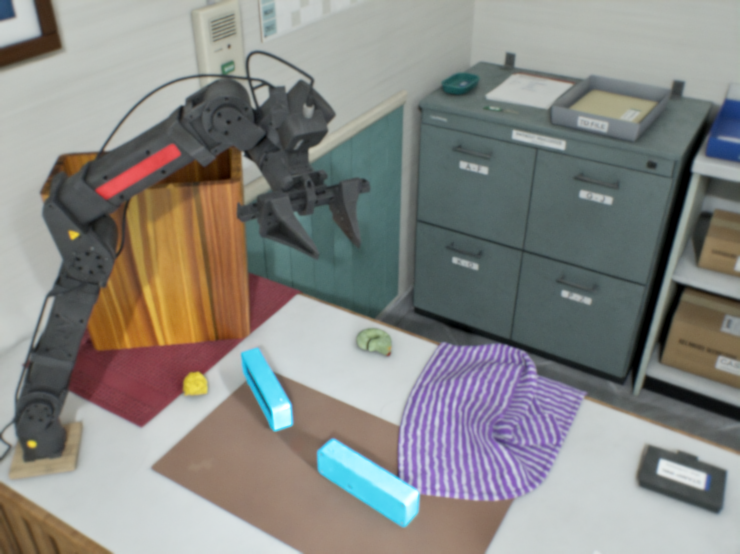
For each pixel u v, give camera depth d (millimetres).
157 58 1440
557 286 2488
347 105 2112
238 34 1576
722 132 2184
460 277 2690
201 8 1483
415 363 1282
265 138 885
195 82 1550
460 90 2448
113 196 879
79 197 871
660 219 2184
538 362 2689
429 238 2678
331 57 1969
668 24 2376
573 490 1050
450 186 2520
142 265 1213
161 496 1041
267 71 1749
